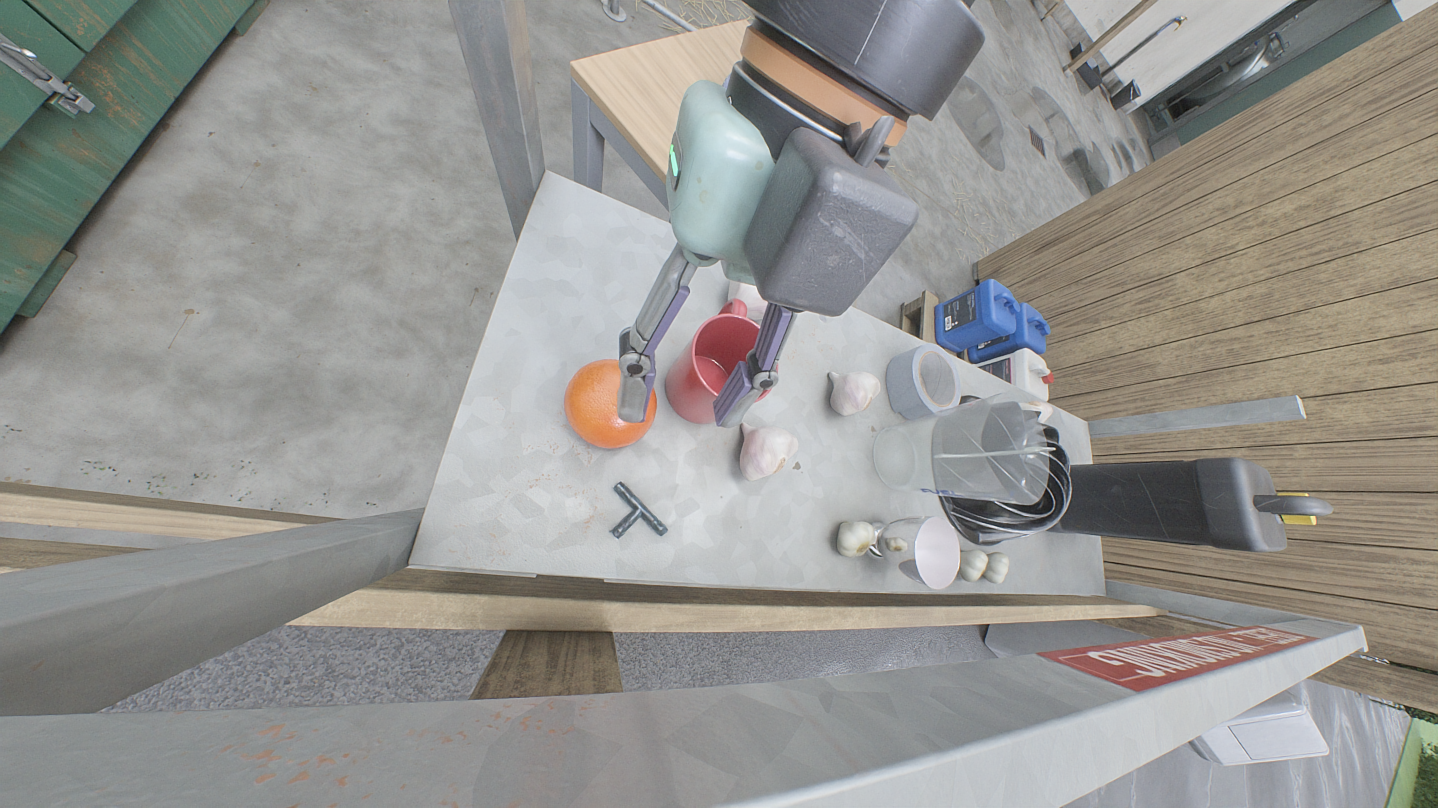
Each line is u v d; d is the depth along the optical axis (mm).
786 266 59
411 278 880
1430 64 853
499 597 355
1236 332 1091
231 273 733
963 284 2022
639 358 115
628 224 352
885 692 104
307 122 834
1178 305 1234
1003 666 138
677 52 465
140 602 87
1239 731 952
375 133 895
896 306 1706
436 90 977
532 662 303
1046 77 3572
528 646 330
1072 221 1624
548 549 276
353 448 778
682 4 1454
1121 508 486
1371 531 817
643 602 416
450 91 994
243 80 792
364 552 185
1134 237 1391
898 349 499
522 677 277
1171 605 577
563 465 291
